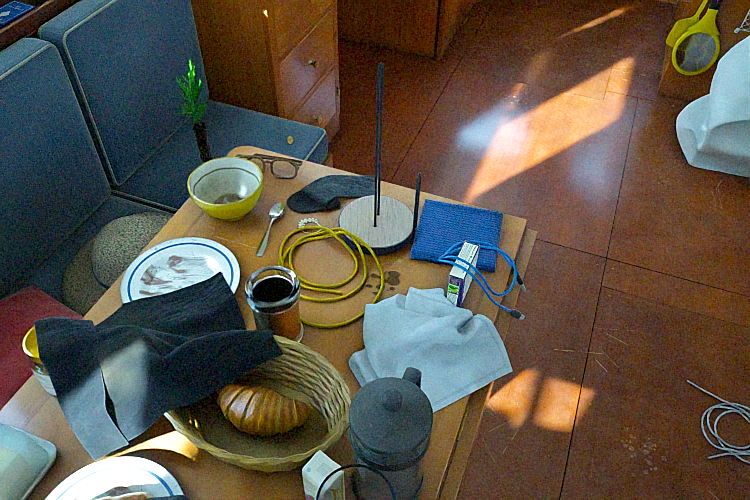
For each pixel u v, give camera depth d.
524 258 1.174
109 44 1.490
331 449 0.891
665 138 2.588
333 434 0.851
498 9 3.325
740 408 1.746
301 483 0.857
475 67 2.936
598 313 1.973
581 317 1.962
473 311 1.060
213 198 1.214
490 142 2.554
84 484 0.836
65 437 0.898
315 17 2.086
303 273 1.112
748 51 2.269
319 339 1.017
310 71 2.166
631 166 2.463
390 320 1.009
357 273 1.113
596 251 2.153
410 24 2.911
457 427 0.917
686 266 2.112
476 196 2.333
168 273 1.100
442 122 2.641
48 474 0.861
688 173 2.440
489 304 1.071
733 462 1.650
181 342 0.974
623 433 1.700
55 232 1.496
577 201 2.322
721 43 2.567
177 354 0.888
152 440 0.896
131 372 0.865
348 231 1.137
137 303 1.038
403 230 1.156
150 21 1.599
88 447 0.857
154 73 1.673
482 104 2.734
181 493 0.827
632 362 1.853
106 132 1.566
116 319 1.021
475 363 0.988
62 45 1.379
